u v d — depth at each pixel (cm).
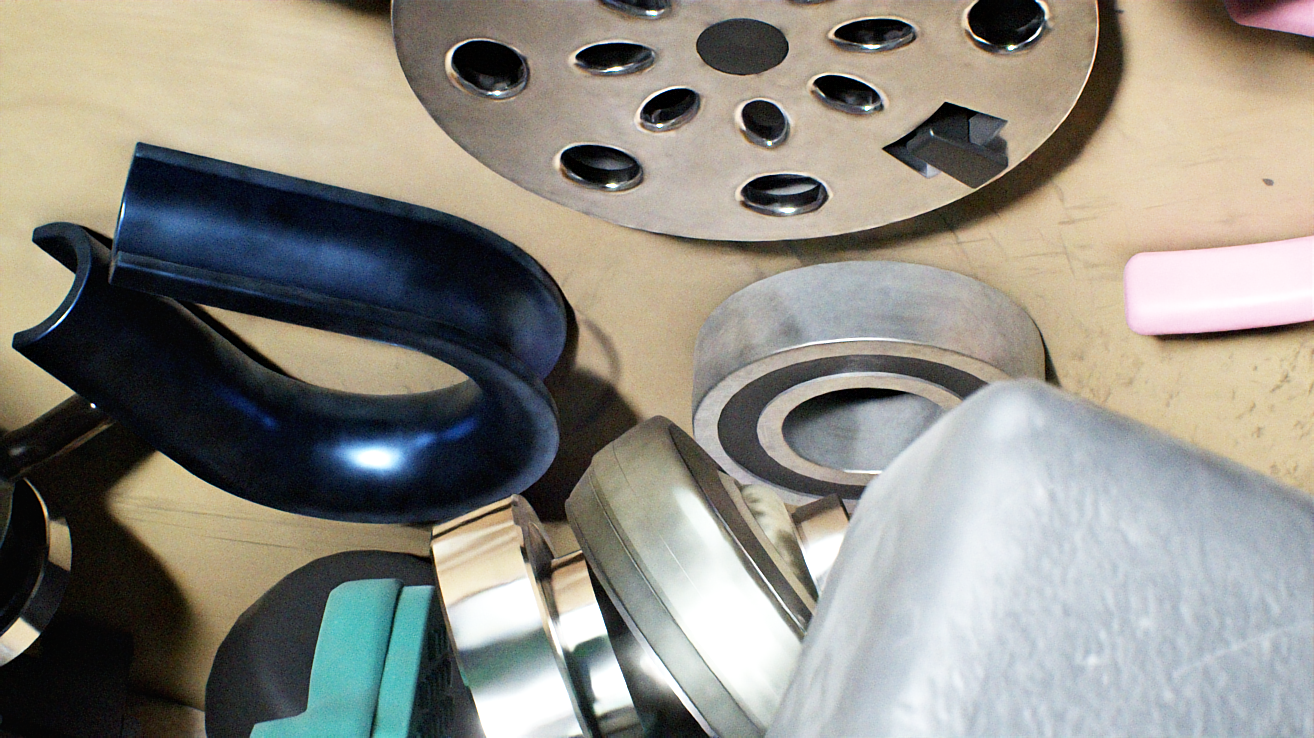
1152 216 43.8
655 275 46.0
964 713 9.2
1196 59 40.2
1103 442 9.4
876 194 41.2
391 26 38.2
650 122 40.0
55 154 43.7
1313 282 43.3
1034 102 39.0
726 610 23.7
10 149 43.6
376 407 48.8
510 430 46.1
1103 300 46.0
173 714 62.2
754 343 45.2
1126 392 48.7
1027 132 39.6
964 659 9.2
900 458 10.6
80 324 44.2
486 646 24.2
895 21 38.7
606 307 46.9
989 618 9.2
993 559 9.3
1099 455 9.4
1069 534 9.3
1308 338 46.8
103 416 48.4
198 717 62.7
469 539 25.1
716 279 46.0
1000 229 44.3
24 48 41.2
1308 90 40.7
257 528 54.9
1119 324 46.7
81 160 43.8
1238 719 9.2
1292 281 43.5
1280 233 44.1
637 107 39.5
